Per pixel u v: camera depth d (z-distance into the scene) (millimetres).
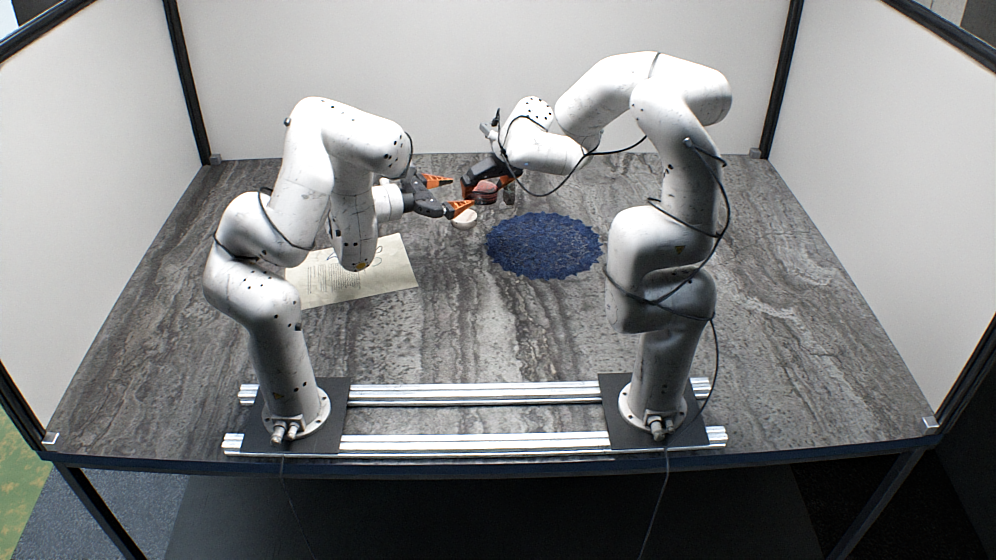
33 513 1902
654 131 858
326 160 966
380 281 1516
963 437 1952
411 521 1714
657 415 1113
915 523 1894
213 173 1929
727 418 1199
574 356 1330
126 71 1472
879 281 1403
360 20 1735
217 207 1775
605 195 1817
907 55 1233
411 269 1552
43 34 1118
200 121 1880
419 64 1824
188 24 1709
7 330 1048
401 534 1682
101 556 1808
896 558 1803
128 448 1128
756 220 1728
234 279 969
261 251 962
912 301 1273
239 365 1303
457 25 1755
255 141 1957
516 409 1222
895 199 1327
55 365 1199
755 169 1953
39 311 1151
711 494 1771
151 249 1621
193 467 1128
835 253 1607
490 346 1352
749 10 1728
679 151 850
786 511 1715
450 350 1343
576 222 1708
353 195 1197
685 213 897
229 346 1346
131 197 1530
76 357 1279
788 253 1611
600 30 1771
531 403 1228
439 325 1402
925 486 2004
